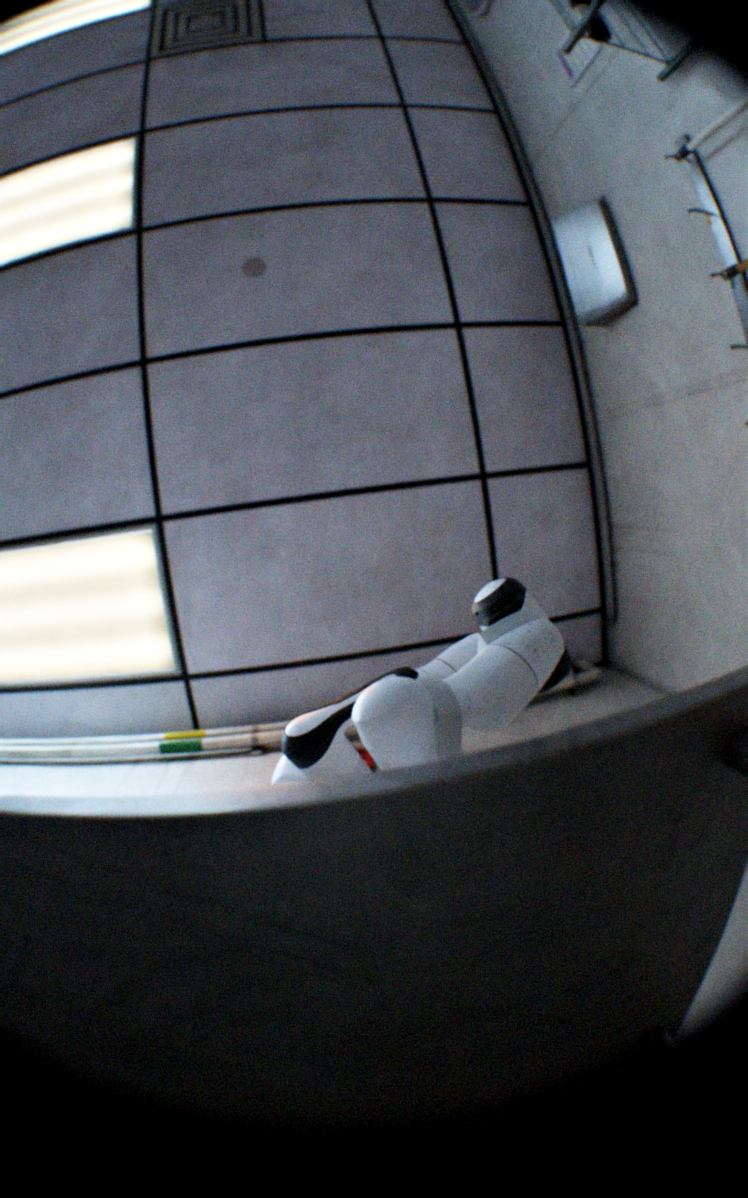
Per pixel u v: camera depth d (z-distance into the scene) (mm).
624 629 2052
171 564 2056
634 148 1294
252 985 344
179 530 2054
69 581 2034
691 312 1335
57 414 1995
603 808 359
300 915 344
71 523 2018
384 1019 356
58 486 2008
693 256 1239
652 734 360
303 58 1990
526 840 355
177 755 1907
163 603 2059
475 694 731
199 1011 342
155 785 1655
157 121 1956
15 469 1988
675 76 930
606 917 368
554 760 353
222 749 1887
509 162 2095
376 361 2088
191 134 1976
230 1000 343
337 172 2039
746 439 1227
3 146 1883
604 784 358
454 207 2086
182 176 1985
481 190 2090
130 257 1988
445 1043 363
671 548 1682
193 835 335
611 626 2159
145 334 2009
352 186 2047
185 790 1613
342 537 2104
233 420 2054
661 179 1237
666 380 1554
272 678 2103
